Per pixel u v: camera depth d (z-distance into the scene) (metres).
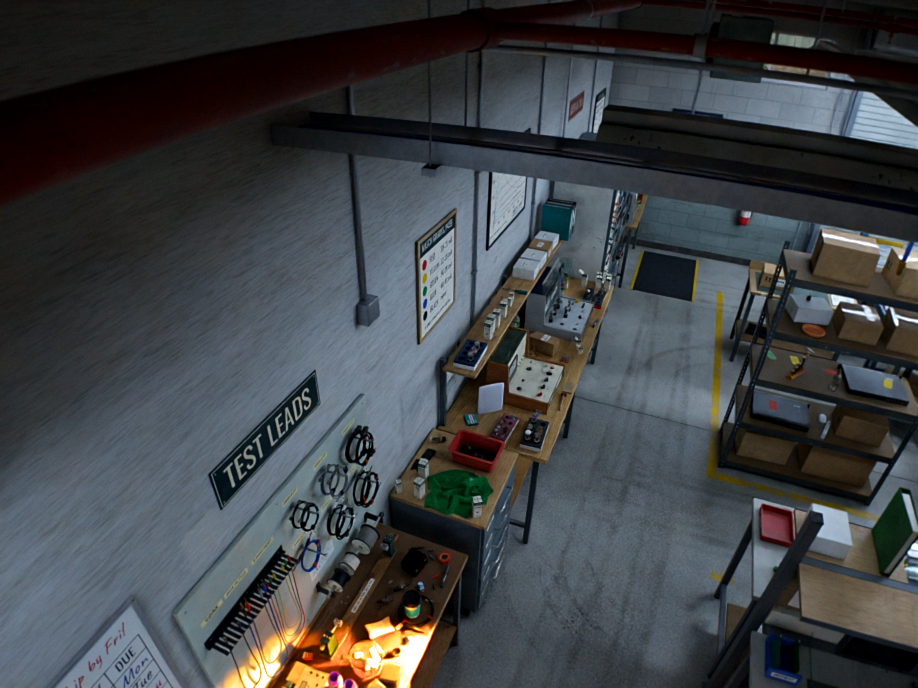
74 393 1.247
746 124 1.872
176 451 1.600
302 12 1.653
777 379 4.160
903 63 0.856
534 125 4.356
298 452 2.232
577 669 3.318
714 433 5.049
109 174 1.205
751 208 1.262
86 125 0.393
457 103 2.894
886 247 6.451
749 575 3.835
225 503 1.857
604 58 1.593
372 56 0.719
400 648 2.532
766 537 2.990
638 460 4.775
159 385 1.487
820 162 1.751
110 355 1.319
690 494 4.460
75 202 1.145
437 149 1.491
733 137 1.865
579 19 1.767
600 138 1.971
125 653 1.539
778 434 4.328
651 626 3.541
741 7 2.902
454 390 3.802
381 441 2.981
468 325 3.934
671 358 6.015
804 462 4.459
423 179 2.730
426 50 0.854
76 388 1.249
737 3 4.353
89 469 1.327
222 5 1.370
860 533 2.484
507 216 4.179
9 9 0.915
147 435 1.484
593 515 4.295
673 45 0.978
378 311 2.485
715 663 3.174
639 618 3.589
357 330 2.463
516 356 3.983
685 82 7.041
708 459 4.780
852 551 2.404
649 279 7.506
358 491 2.791
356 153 1.590
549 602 3.694
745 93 6.829
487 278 4.103
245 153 1.588
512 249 4.570
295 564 2.354
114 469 1.400
